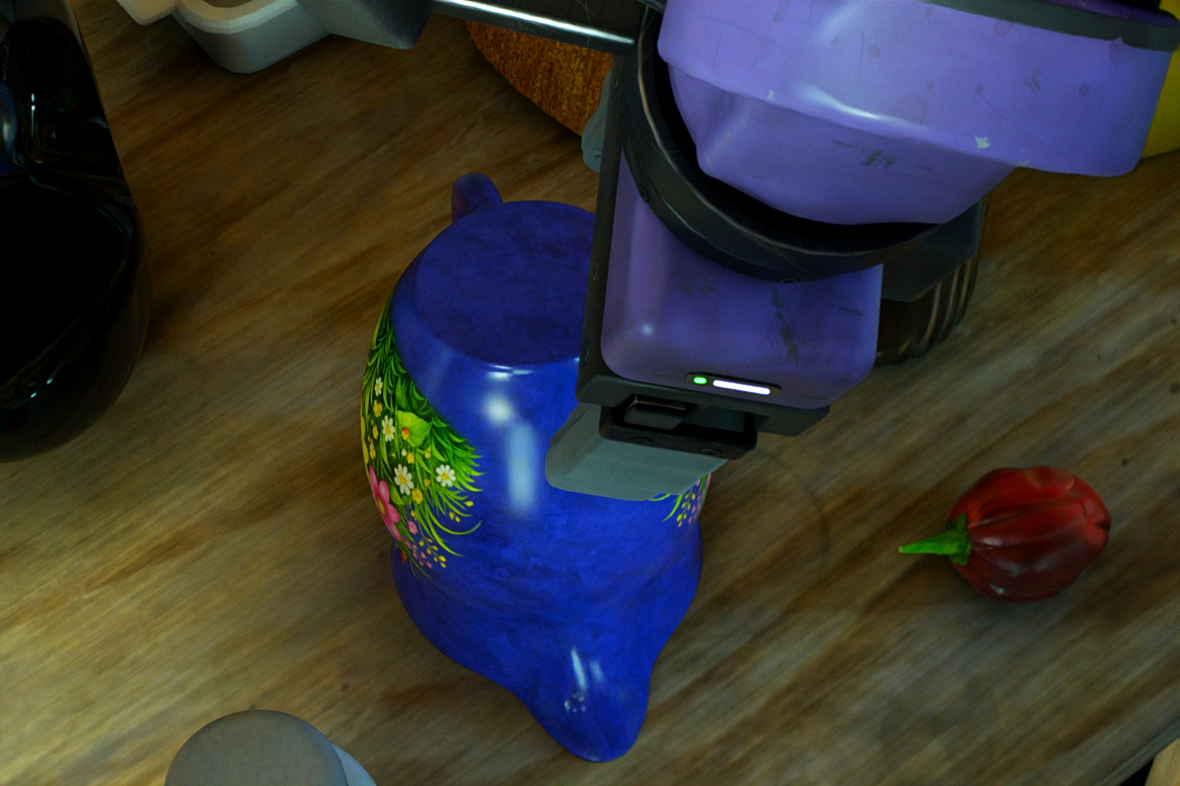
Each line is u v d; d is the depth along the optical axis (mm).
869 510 720
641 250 456
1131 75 355
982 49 345
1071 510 676
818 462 733
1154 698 669
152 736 701
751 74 360
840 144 391
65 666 720
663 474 534
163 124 858
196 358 789
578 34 440
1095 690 673
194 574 735
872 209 412
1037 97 348
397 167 831
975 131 348
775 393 465
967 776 661
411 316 634
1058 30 346
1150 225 775
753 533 720
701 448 502
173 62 878
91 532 750
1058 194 788
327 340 787
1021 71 347
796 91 355
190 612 727
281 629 719
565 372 614
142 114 863
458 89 851
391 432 645
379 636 713
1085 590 694
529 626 676
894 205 411
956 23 345
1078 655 681
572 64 801
